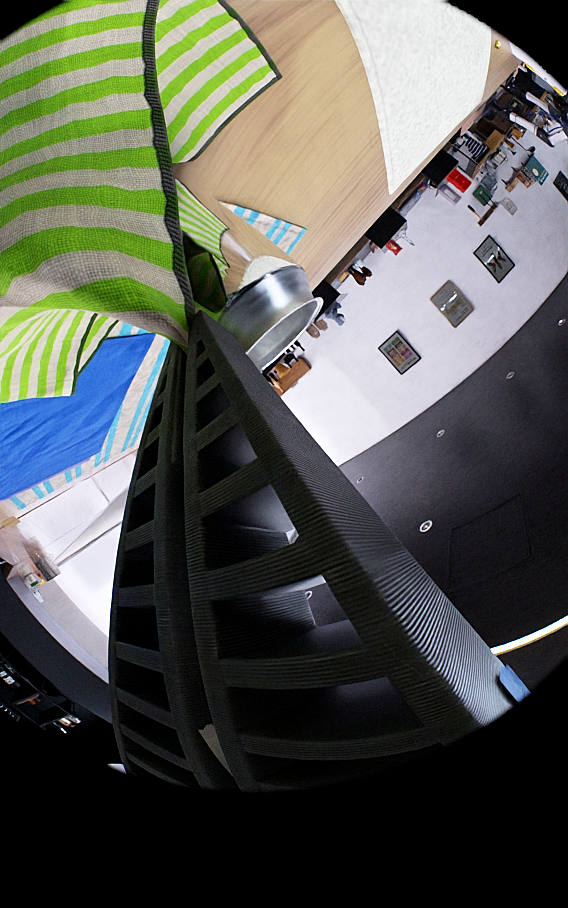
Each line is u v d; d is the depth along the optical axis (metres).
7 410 0.148
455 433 1.955
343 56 0.076
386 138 0.197
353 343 3.262
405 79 0.105
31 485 0.260
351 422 3.613
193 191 0.105
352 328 3.208
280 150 0.155
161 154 0.057
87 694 0.303
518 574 0.467
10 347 0.089
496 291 2.046
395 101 0.137
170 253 0.063
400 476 2.212
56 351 0.156
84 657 0.532
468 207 1.858
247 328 0.091
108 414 0.302
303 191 0.223
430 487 1.674
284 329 0.143
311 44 0.062
